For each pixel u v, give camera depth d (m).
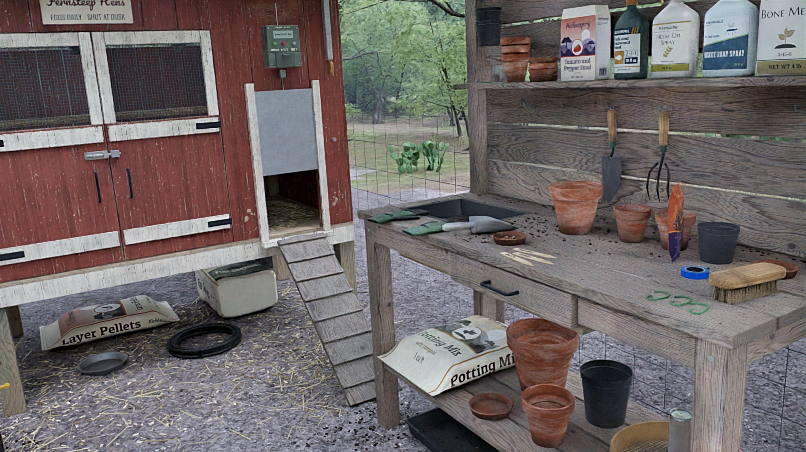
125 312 3.727
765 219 1.667
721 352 1.221
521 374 2.213
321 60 3.320
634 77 1.837
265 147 3.225
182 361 3.347
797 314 1.285
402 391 2.911
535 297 1.645
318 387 2.990
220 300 3.830
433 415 2.617
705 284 1.452
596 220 2.111
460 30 12.927
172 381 3.123
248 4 3.080
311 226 3.502
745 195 1.705
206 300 4.108
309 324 3.772
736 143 1.703
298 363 3.256
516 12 2.350
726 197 1.753
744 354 1.241
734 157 1.714
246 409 2.819
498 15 2.336
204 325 3.704
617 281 1.504
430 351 2.353
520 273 1.677
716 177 1.769
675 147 1.866
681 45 1.678
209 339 3.622
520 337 2.307
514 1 2.349
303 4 3.221
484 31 2.342
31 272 2.784
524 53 2.237
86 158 2.809
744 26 1.528
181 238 3.099
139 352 3.488
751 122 1.658
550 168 2.331
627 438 1.849
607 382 1.939
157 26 2.886
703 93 1.762
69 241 2.831
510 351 2.375
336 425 2.652
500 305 3.258
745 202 1.707
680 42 1.678
